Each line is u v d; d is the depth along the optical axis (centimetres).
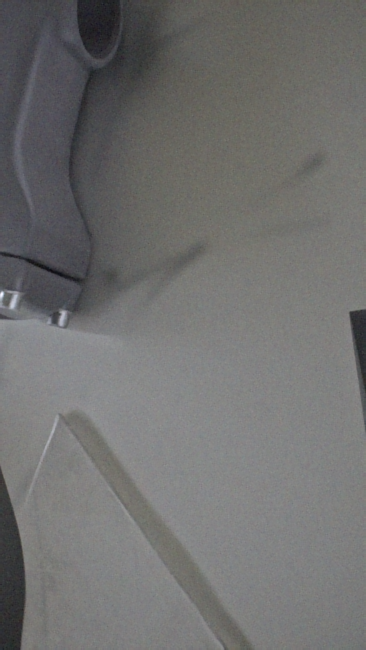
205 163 54.3
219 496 52.1
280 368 52.0
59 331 55.4
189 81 55.0
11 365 55.9
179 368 53.4
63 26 53.0
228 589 51.5
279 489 51.4
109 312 54.8
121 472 53.6
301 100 53.3
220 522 52.0
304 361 51.8
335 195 52.3
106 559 52.9
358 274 51.5
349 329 51.3
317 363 51.6
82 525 53.4
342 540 50.3
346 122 52.5
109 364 54.4
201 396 52.9
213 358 53.0
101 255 55.2
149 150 55.2
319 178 52.6
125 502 53.4
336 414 51.0
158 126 55.2
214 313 53.2
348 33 53.0
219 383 52.8
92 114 56.3
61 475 54.0
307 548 50.7
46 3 52.9
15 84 52.9
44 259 52.6
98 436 54.1
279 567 50.9
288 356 52.0
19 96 52.9
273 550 51.1
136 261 54.7
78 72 54.1
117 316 54.6
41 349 55.5
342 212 52.1
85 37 56.1
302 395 51.6
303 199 52.7
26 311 53.3
